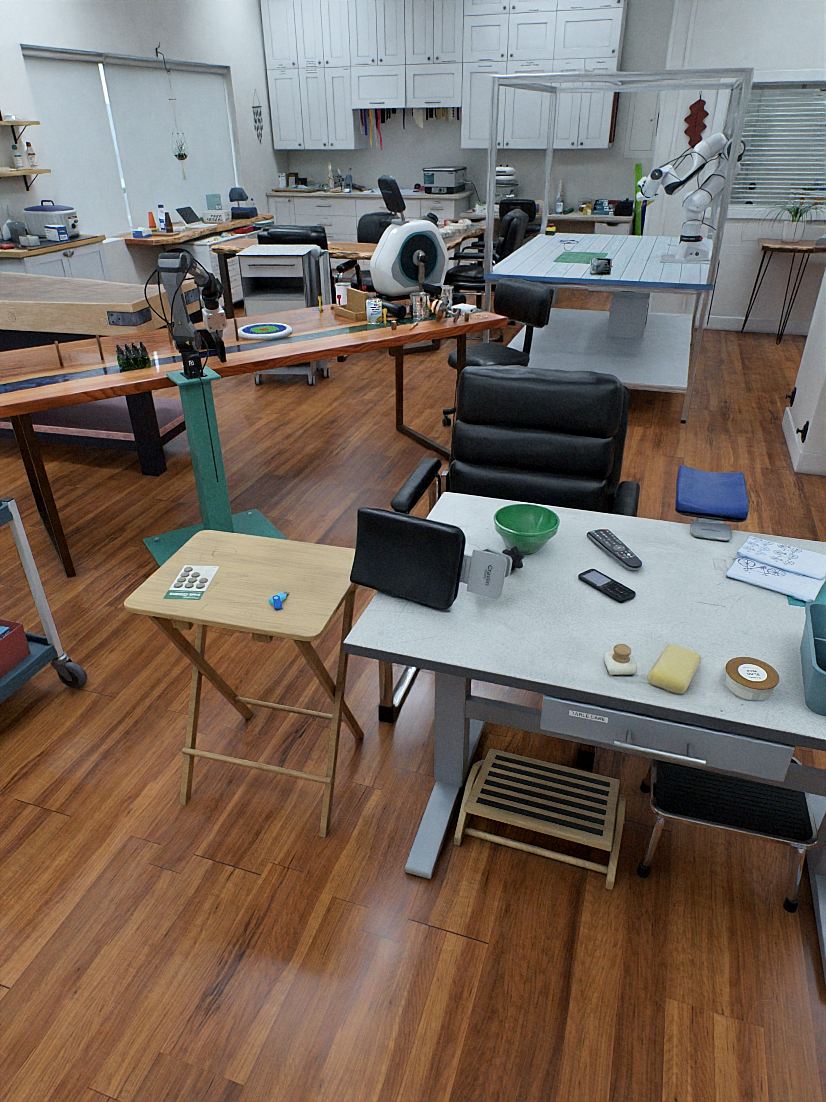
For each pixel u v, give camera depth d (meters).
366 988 1.577
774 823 1.660
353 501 3.595
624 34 7.179
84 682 2.402
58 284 3.936
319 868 1.831
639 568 1.639
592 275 4.304
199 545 1.918
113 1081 1.429
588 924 1.696
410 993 1.567
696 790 1.746
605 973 1.598
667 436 4.277
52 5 5.320
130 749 2.187
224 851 1.877
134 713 2.321
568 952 1.639
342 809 1.987
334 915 1.723
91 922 1.715
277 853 1.870
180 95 6.907
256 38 7.785
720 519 1.803
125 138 6.321
